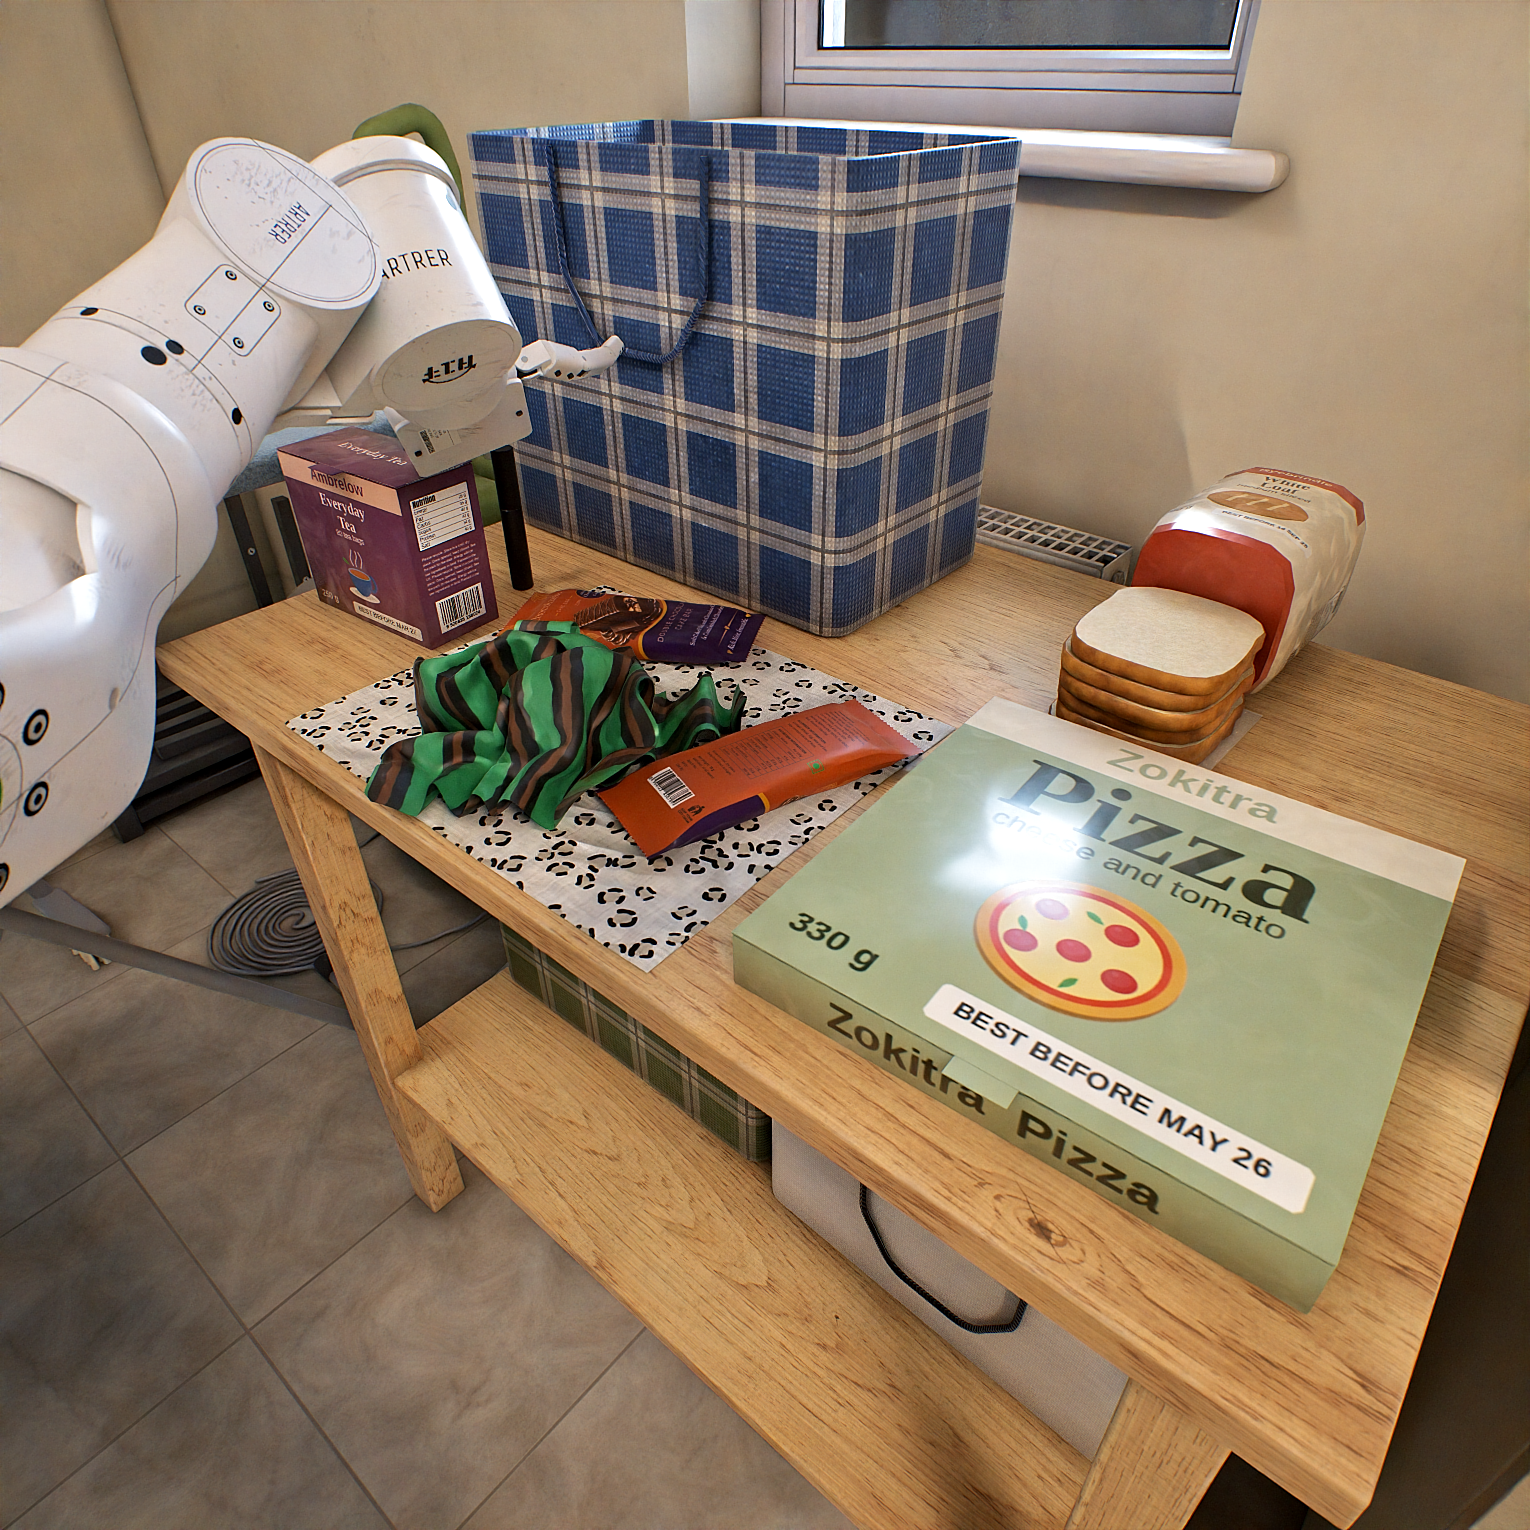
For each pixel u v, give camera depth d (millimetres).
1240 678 656
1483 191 723
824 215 638
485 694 654
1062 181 905
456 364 494
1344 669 767
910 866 531
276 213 405
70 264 1922
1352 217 780
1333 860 533
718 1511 975
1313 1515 932
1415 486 833
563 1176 990
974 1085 420
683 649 760
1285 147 788
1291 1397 355
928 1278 831
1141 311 911
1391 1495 699
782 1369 844
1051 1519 757
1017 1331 773
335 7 1424
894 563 822
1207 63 899
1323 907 504
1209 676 609
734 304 716
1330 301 814
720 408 768
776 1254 925
